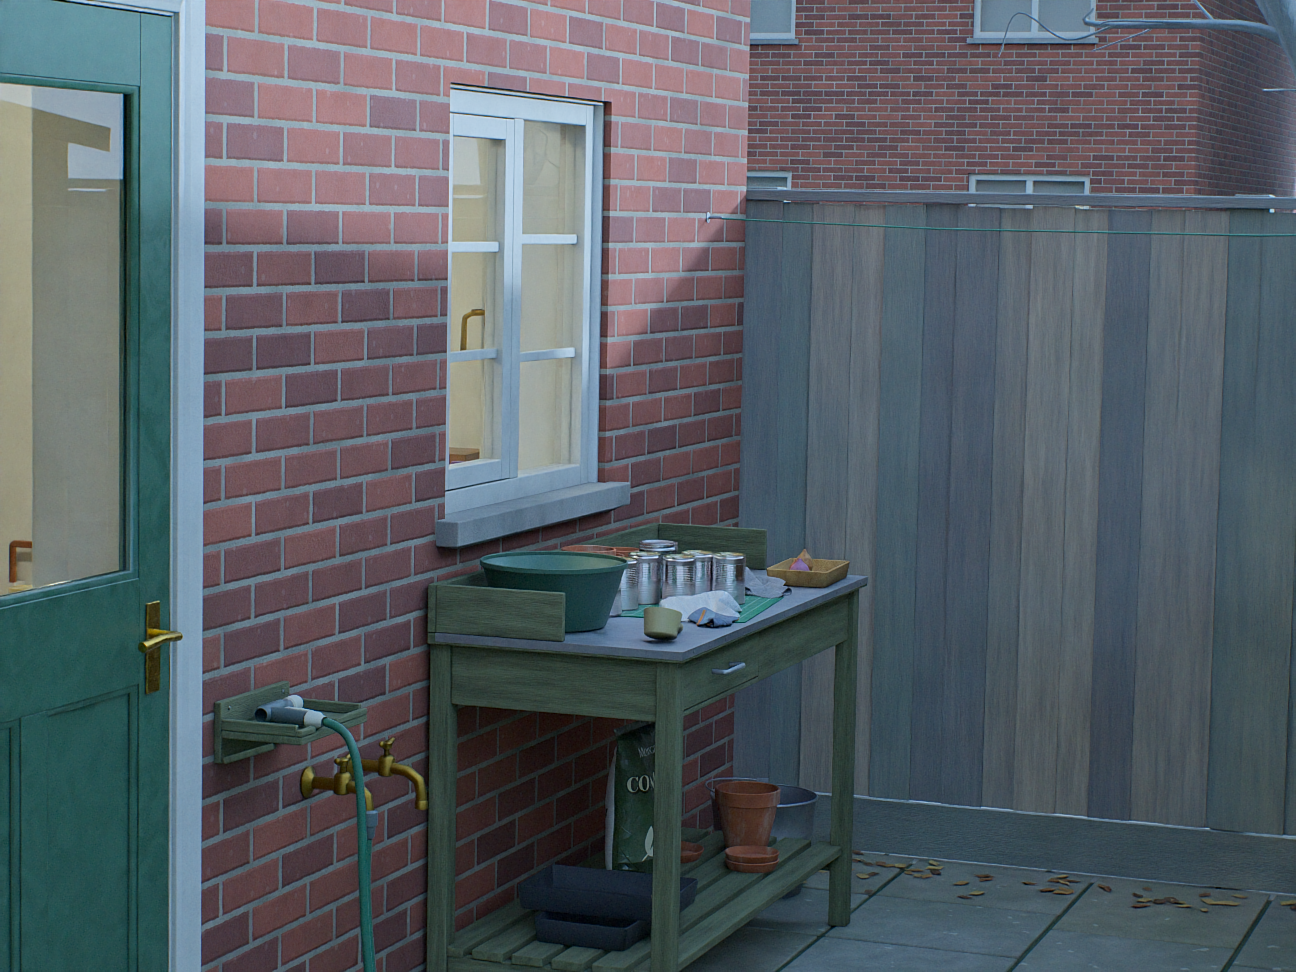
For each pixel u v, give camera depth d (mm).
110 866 4670
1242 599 7235
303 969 5328
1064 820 7435
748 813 6707
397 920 5713
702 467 7344
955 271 7429
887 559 7551
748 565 6884
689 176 7133
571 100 6416
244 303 4976
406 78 5549
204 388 4857
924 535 7519
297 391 5183
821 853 6736
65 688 4488
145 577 4703
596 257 6637
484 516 5901
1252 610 7221
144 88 4619
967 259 7406
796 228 7573
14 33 4257
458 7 5762
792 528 7648
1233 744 7275
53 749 4487
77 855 4571
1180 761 7319
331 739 5389
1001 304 7394
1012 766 7487
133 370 4645
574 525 6515
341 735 4930
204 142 4773
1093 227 7291
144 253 4646
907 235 7458
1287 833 7246
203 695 4910
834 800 6810
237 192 4931
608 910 5866
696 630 5847
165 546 4760
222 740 4952
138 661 4697
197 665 4843
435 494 5780
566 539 6473
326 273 5268
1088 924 6905
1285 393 7146
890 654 7570
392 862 5676
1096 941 6741
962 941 6716
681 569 6148
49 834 4489
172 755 4817
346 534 5404
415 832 5774
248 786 5083
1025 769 7466
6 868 4377
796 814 7060
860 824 7635
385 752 5444
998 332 7403
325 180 5245
